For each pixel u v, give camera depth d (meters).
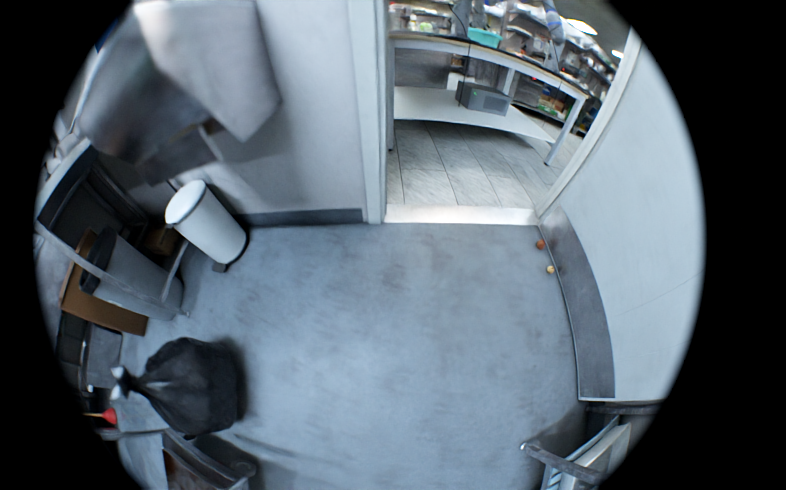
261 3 0.165
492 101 1.082
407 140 1.302
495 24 2.250
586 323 0.420
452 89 2.364
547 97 1.695
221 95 0.203
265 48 0.265
